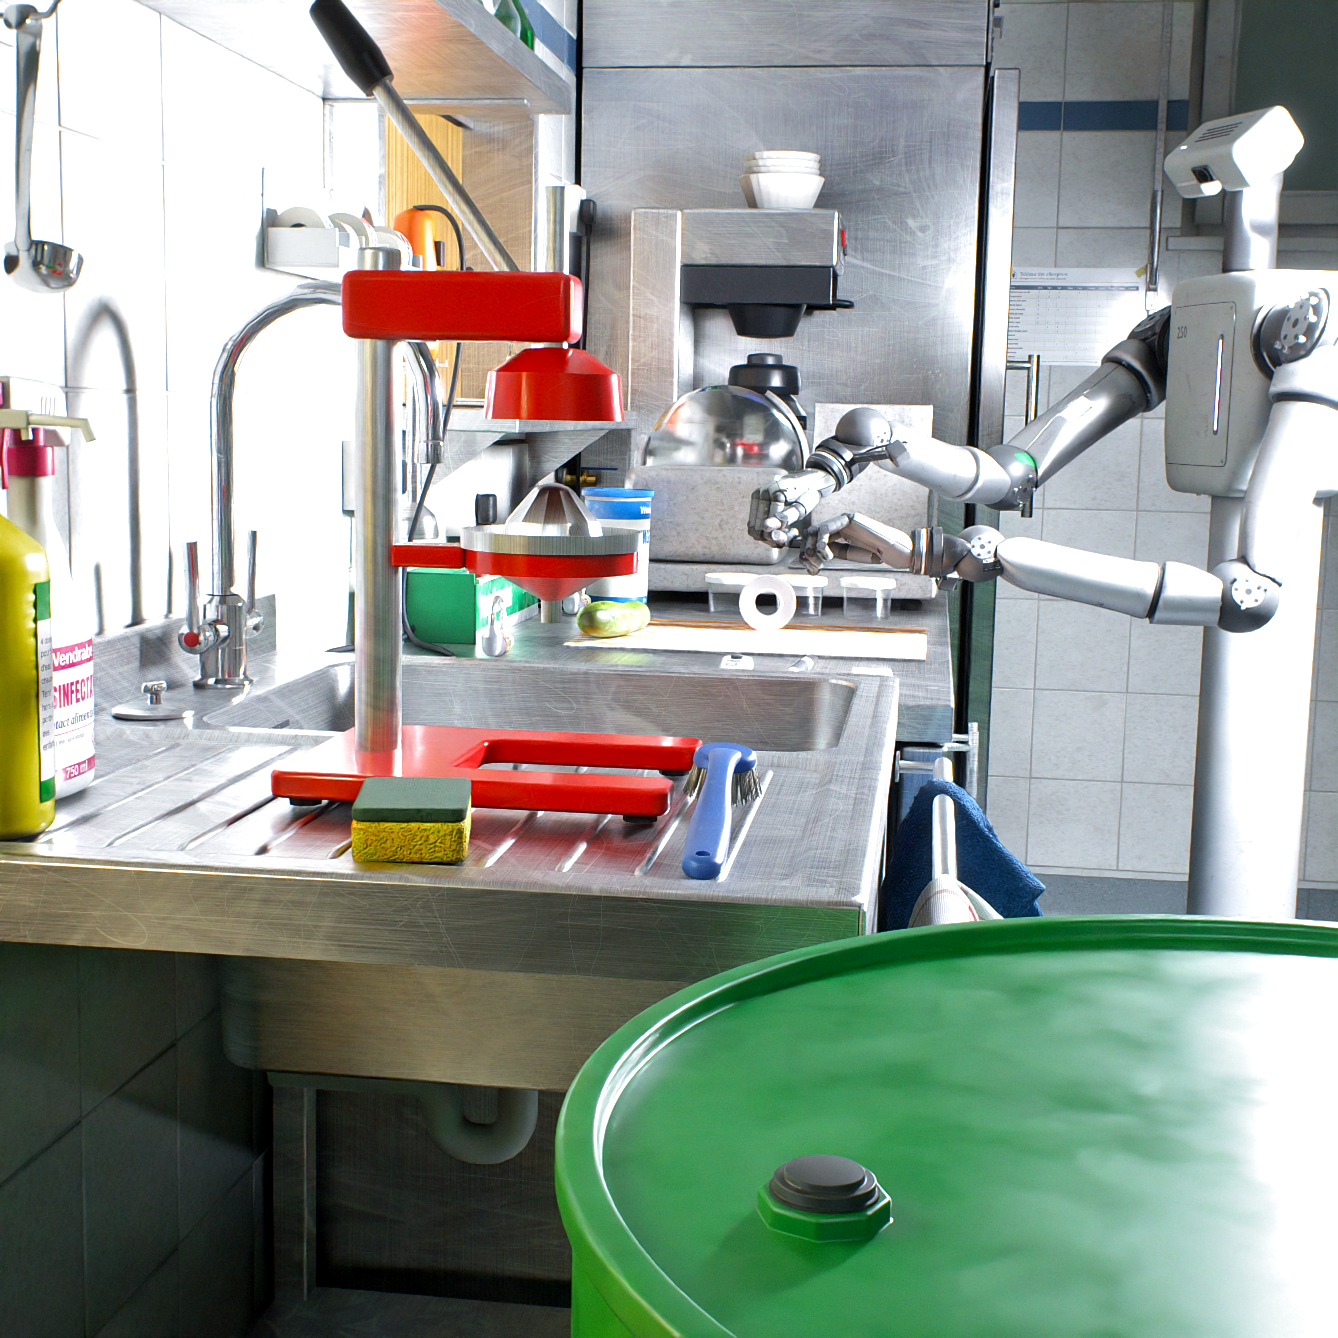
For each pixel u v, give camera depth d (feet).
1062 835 14.148
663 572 9.220
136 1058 5.626
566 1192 1.958
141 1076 5.669
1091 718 14.003
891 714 5.320
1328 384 7.753
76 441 5.070
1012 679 14.048
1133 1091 2.365
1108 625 13.896
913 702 6.216
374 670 4.211
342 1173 6.714
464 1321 6.429
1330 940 3.038
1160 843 14.052
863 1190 1.945
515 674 6.180
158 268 5.558
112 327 5.264
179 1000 5.936
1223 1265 1.884
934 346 11.489
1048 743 14.072
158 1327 5.882
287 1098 6.465
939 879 4.331
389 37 5.767
